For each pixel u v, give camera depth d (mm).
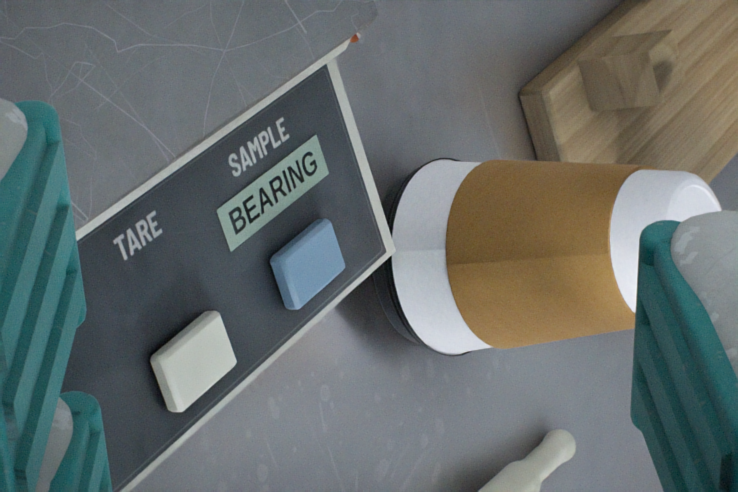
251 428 578
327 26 492
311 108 536
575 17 758
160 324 479
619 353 774
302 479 597
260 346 512
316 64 520
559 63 733
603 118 744
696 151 811
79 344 455
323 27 491
